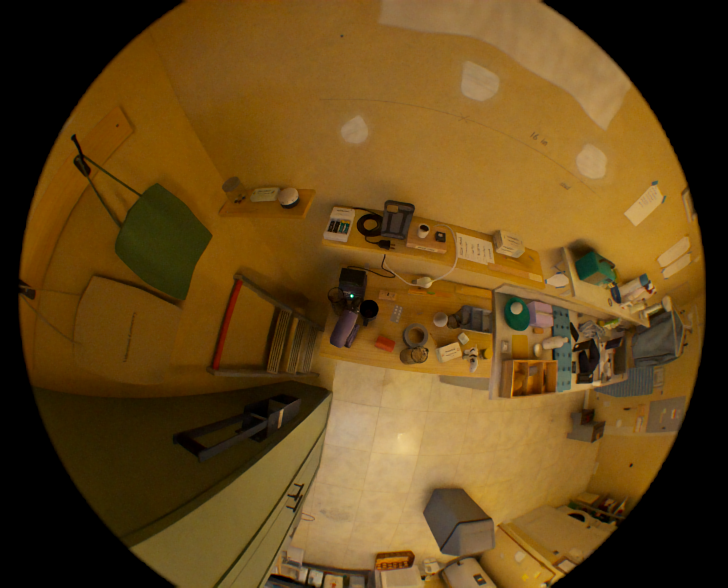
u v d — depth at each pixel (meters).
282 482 0.484
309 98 0.301
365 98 0.297
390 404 1.615
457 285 1.003
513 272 0.573
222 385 0.733
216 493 0.163
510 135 0.281
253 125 0.361
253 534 0.224
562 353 0.840
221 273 0.685
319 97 0.299
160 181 0.302
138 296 0.283
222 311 0.723
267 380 1.215
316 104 0.317
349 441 1.495
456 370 0.874
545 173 0.322
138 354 0.278
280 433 0.519
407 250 0.595
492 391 0.823
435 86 0.239
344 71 0.236
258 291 0.886
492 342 0.940
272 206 0.572
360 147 0.429
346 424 1.551
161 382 0.391
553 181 0.329
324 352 0.906
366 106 0.316
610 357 0.775
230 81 0.219
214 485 0.181
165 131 0.236
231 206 0.583
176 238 0.383
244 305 0.888
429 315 0.968
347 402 1.620
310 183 0.573
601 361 0.795
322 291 1.609
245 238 0.802
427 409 1.591
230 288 0.760
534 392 0.777
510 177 0.388
